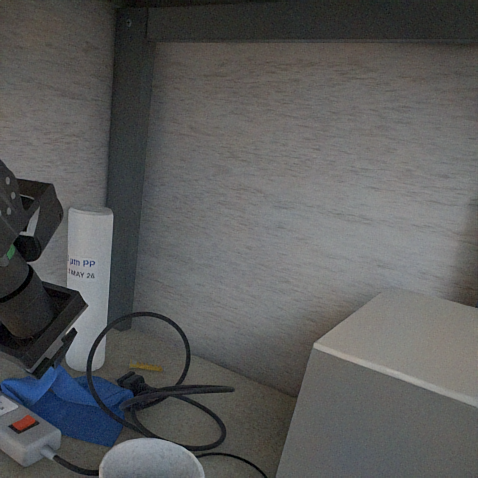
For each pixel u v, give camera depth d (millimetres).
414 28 479
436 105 537
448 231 565
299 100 626
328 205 643
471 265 561
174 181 786
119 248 817
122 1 673
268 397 715
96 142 751
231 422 641
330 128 613
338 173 623
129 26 675
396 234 601
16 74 605
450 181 549
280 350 755
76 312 501
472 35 453
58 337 491
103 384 658
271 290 734
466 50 507
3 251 387
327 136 618
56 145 692
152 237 850
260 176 691
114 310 870
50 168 698
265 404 695
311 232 668
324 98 607
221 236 761
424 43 527
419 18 474
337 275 663
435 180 558
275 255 712
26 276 443
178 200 792
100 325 697
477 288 564
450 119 532
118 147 753
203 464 552
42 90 642
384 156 584
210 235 773
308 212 662
